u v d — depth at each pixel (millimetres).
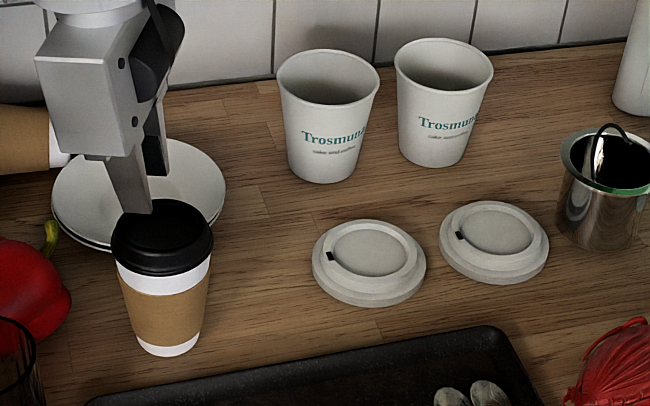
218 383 729
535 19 1082
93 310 783
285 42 1007
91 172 871
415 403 739
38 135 857
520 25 1081
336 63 911
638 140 880
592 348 737
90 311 782
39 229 841
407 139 930
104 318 778
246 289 812
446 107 887
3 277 707
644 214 920
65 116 571
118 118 569
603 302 835
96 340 761
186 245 686
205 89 1000
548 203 919
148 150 674
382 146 959
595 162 903
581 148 886
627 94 1016
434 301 820
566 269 859
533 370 776
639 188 833
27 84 949
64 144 585
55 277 731
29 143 855
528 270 843
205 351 763
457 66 944
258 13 977
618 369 705
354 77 911
